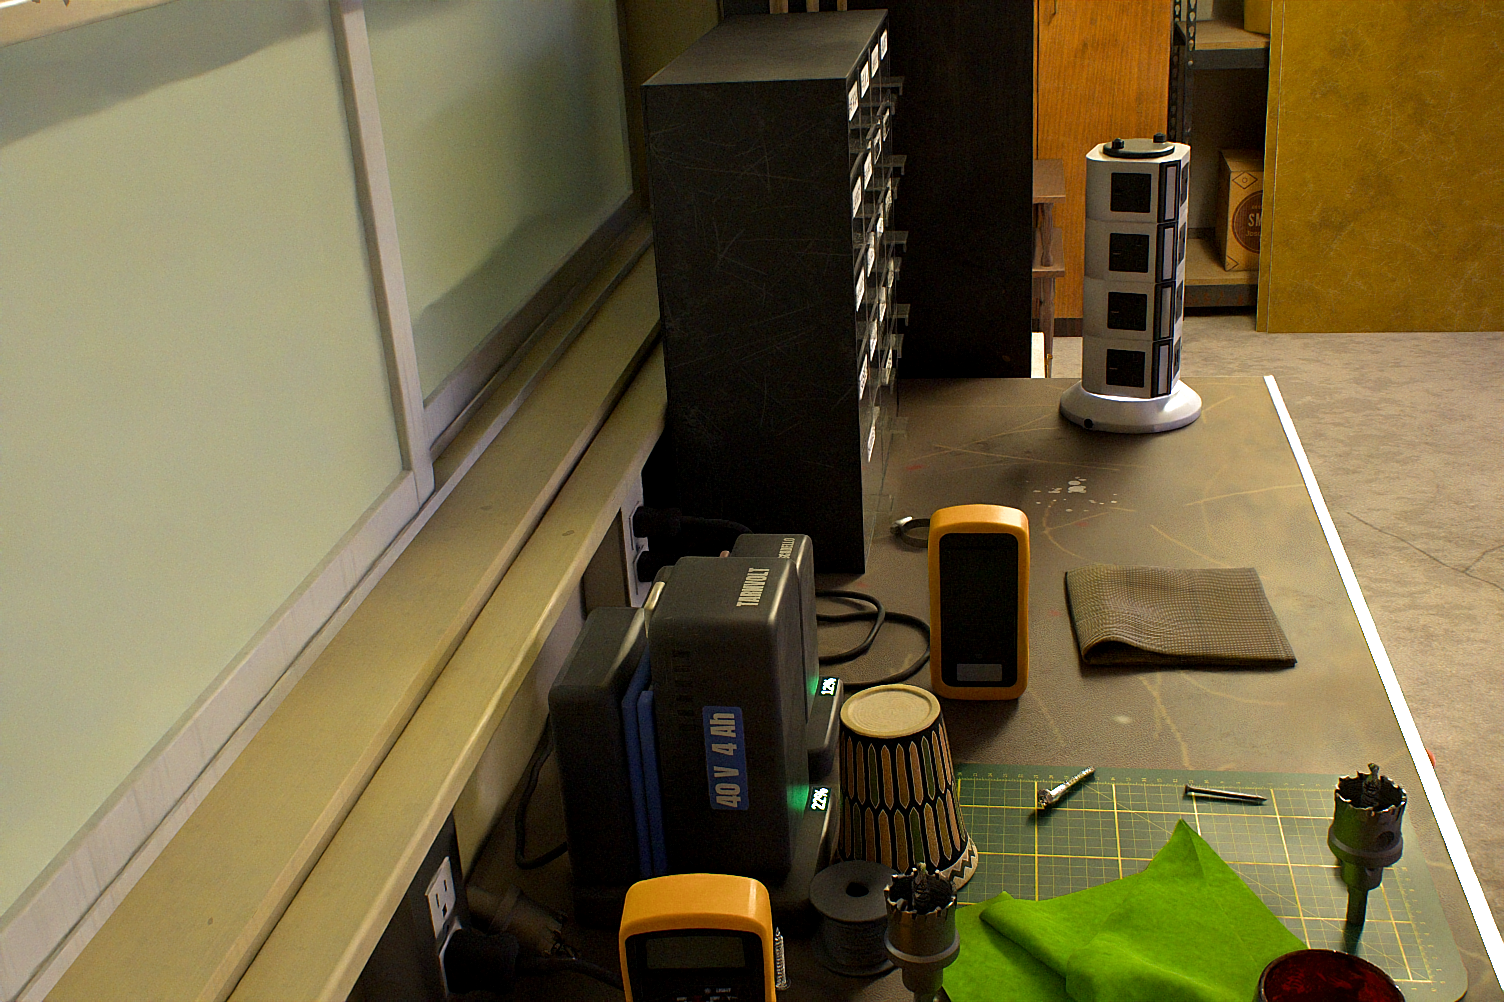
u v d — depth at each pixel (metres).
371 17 1.126
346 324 1.009
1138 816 1.017
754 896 0.751
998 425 1.656
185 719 0.809
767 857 0.927
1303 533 1.382
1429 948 0.887
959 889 0.961
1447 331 4.589
